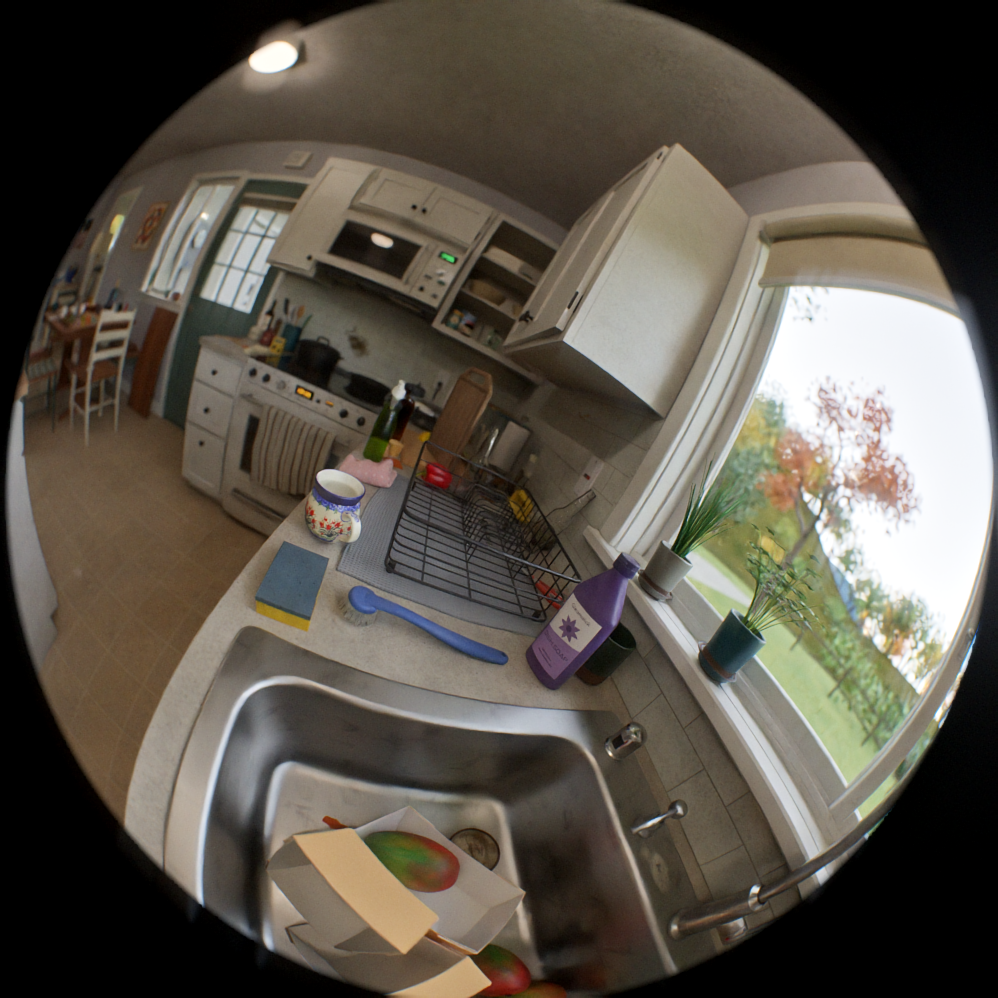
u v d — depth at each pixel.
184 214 0.773
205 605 0.852
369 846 0.172
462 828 0.297
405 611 0.365
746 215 0.435
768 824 0.099
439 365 1.784
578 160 0.831
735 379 0.533
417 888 0.139
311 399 1.174
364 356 1.681
